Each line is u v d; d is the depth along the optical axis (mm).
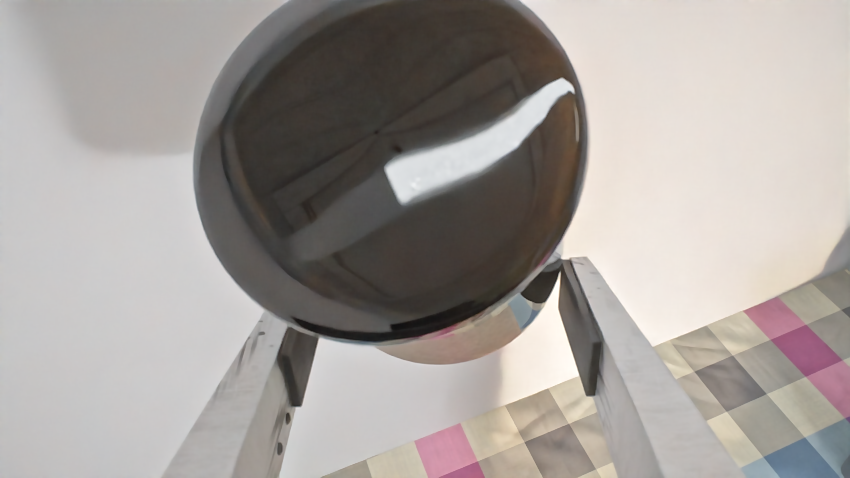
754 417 542
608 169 380
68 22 210
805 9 345
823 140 452
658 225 448
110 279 295
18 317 290
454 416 544
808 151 455
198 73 241
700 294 559
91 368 332
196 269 311
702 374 576
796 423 536
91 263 284
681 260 499
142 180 264
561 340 518
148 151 256
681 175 414
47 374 323
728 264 537
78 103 231
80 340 315
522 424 553
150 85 237
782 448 521
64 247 273
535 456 531
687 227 466
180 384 370
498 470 524
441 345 117
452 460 533
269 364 113
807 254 588
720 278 551
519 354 508
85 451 382
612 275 474
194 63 237
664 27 315
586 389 123
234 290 332
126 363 340
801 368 574
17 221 255
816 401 549
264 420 106
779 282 610
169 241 292
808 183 489
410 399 492
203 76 242
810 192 501
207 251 306
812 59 379
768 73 373
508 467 525
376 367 439
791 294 635
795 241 557
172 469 91
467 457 534
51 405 341
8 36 206
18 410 334
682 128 379
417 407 506
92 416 361
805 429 531
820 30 363
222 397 105
